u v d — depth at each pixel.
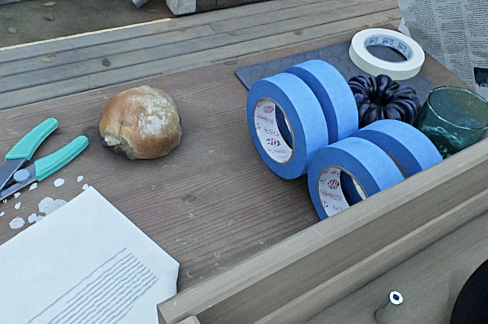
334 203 0.509
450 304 0.435
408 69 0.704
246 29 2.198
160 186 0.534
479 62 0.754
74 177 0.531
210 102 0.642
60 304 0.429
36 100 1.731
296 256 0.281
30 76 1.814
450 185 0.354
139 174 0.543
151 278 0.456
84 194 0.513
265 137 0.566
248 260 0.275
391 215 0.325
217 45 2.087
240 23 2.227
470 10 0.708
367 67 0.713
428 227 0.411
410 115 0.619
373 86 0.649
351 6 2.457
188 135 0.595
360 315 0.419
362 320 0.416
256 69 0.697
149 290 0.434
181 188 0.536
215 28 2.176
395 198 0.319
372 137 0.468
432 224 0.411
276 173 0.560
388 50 0.768
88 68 1.883
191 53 2.026
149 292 0.433
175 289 0.439
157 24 2.147
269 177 0.561
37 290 0.436
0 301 0.425
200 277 0.463
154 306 0.424
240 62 0.711
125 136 0.529
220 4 2.277
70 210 0.498
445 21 0.751
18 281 0.439
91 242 0.475
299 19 2.307
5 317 0.416
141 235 0.487
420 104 0.630
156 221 0.502
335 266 0.336
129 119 0.529
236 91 0.664
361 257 0.358
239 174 0.559
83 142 0.554
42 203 0.502
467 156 0.354
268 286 0.286
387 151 0.458
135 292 0.444
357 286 0.419
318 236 0.291
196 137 0.594
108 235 0.483
